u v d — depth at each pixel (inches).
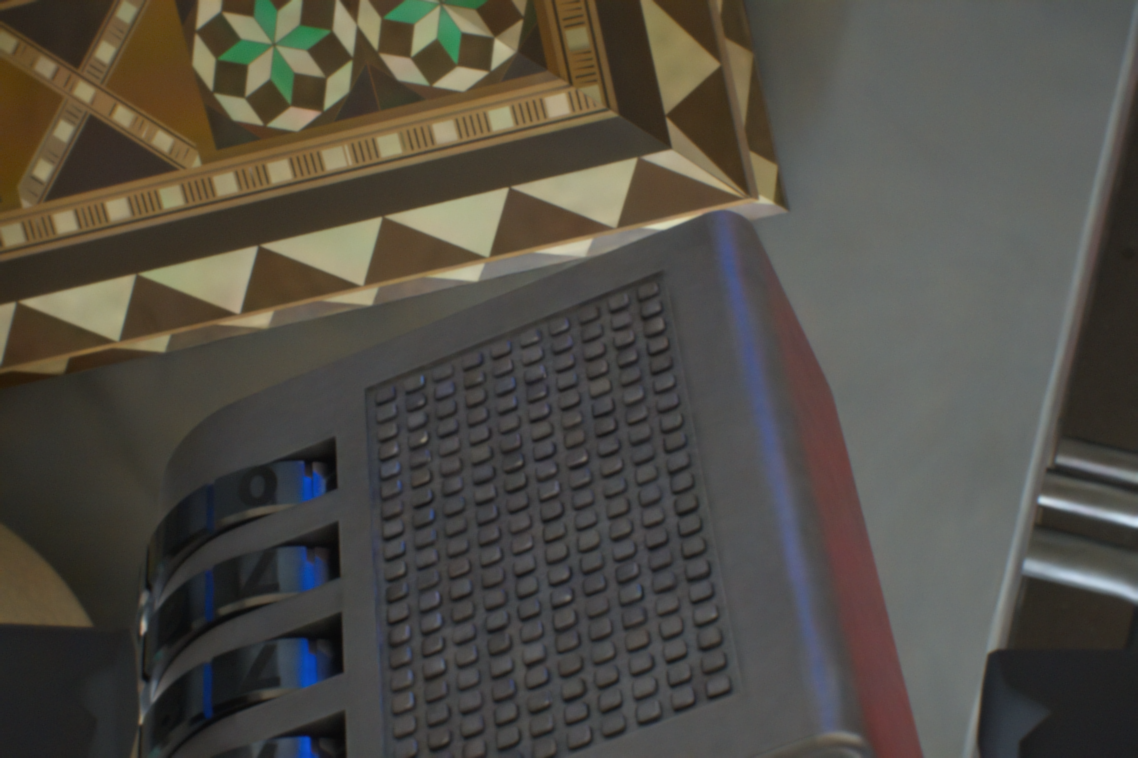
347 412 6.34
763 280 6.18
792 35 15.54
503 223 13.31
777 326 6.09
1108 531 50.91
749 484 5.64
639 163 13.16
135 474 16.32
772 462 5.67
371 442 6.25
